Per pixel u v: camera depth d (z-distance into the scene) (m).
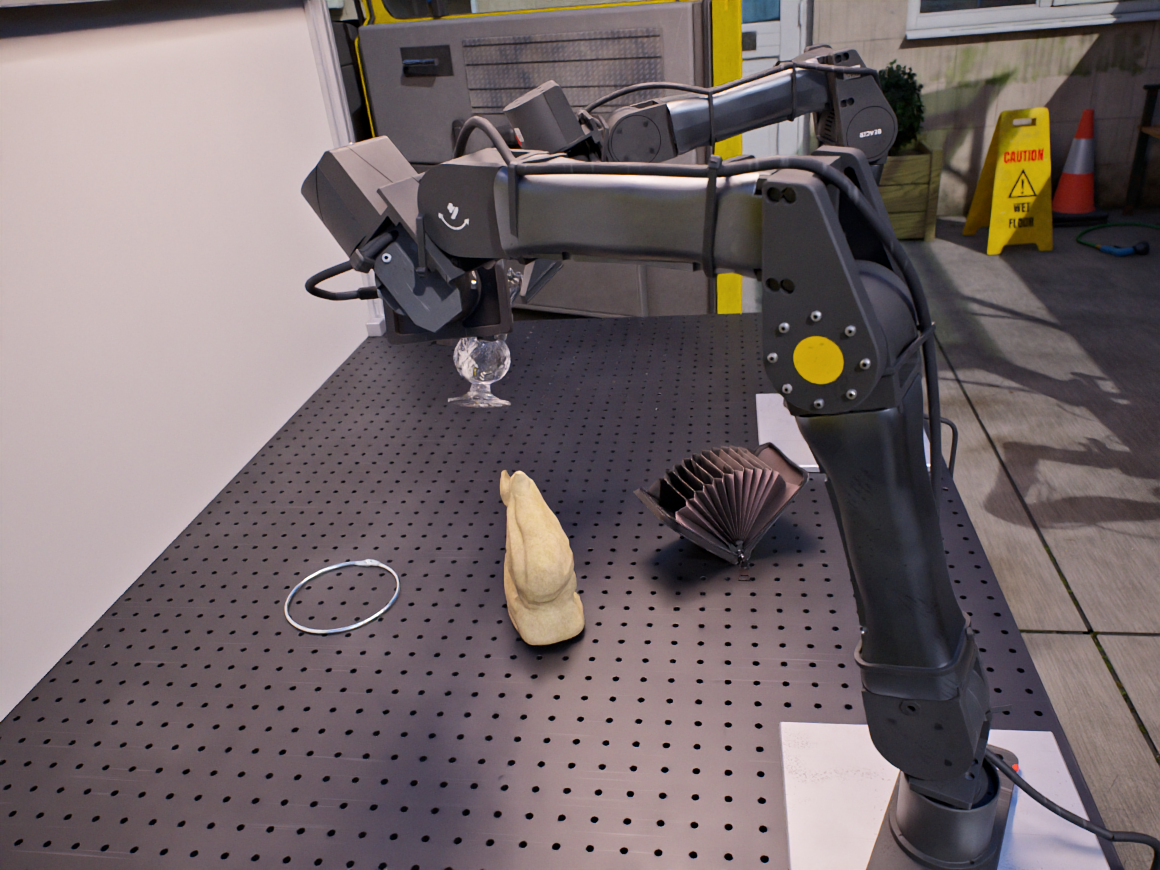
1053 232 4.348
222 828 0.687
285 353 1.343
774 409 1.220
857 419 0.468
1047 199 4.051
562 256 0.530
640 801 0.676
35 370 0.859
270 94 1.307
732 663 0.801
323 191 0.596
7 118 0.829
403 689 0.807
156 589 0.981
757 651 0.812
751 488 0.911
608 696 0.777
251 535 1.064
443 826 0.671
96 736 0.787
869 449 0.474
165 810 0.707
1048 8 4.305
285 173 1.348
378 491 1.133
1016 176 4.036
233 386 1.201
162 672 0.856
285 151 1.349
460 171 0.540
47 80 0.878
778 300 0.447
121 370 0.980
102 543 0.948
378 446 1.245
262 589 0.964
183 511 1.089
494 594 0.921
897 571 0.503
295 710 0.795
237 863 0.658
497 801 0.688
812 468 1.079
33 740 0.790
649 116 0.927
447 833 0.666
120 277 0.980
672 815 0.663
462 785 0.704
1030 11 4.321
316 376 1.443
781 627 0.842
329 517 1.086
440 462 1.188
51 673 0.869
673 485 0.939
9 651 0.824
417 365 1.502
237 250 1.214
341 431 1.299
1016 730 0.706
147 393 1.024
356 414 1.347
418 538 1.027
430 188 0.558
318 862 0.657
